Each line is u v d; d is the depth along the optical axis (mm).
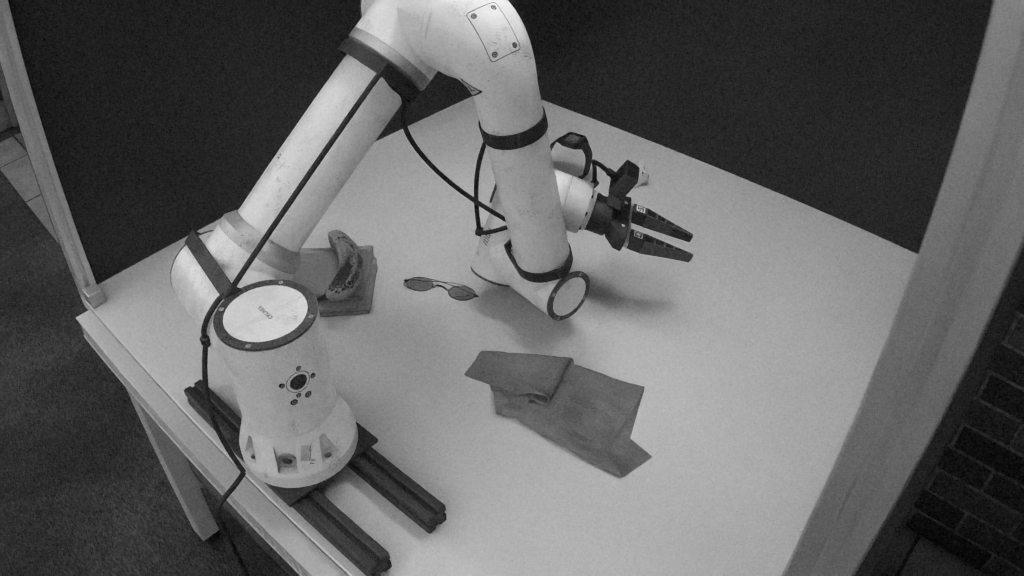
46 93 1040
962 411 237
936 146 1215
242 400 839
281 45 1349
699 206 1444
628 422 1026
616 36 1571
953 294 228
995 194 204
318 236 1362
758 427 1018
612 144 1630
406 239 1355
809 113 1359
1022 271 201
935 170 1237
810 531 314
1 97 3310
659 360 1121
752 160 1495
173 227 1335
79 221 1178
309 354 818
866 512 287
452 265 1296
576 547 876
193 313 887
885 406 259
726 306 1216
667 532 891
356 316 1194
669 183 1508
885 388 255
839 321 1187
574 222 1126
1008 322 211
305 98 1446
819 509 304
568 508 920
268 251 891
